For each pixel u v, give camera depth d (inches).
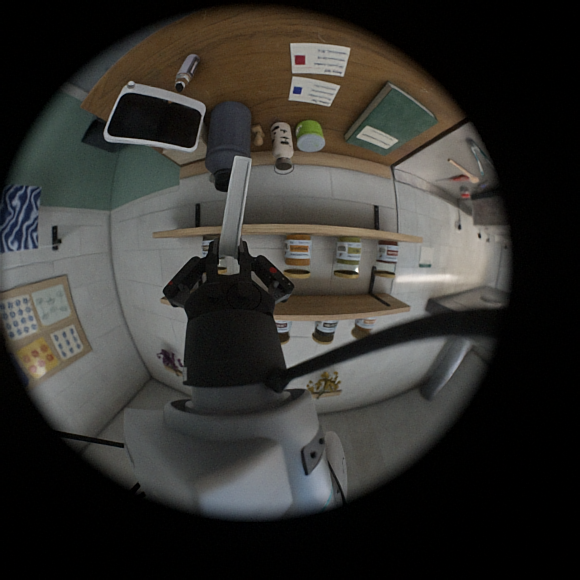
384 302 15.84
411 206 15.53
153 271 28.24
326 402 26.56
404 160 11.45
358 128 9.04
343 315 15.18
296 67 4.18
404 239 11.93
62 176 10.64
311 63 3.43
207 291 4.33
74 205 16.78
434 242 14.86
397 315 19.57
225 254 7.02
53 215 11.24
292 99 8.20
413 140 6.63
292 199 20.74
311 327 23.56
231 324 2.92
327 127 11.58
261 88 7.12
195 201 23.67
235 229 6.96
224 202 22.77
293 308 18.18
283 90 7.16
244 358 2.39
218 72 4.92
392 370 21.16
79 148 11.93
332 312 16.03
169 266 27.00
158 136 7.52
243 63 4.17
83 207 19.72
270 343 2.94
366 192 17.86
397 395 21.30
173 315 29.18
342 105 7.29
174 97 6.45
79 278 20.34
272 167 20.33
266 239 22.56
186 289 4.94
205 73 4.80
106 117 5.07
